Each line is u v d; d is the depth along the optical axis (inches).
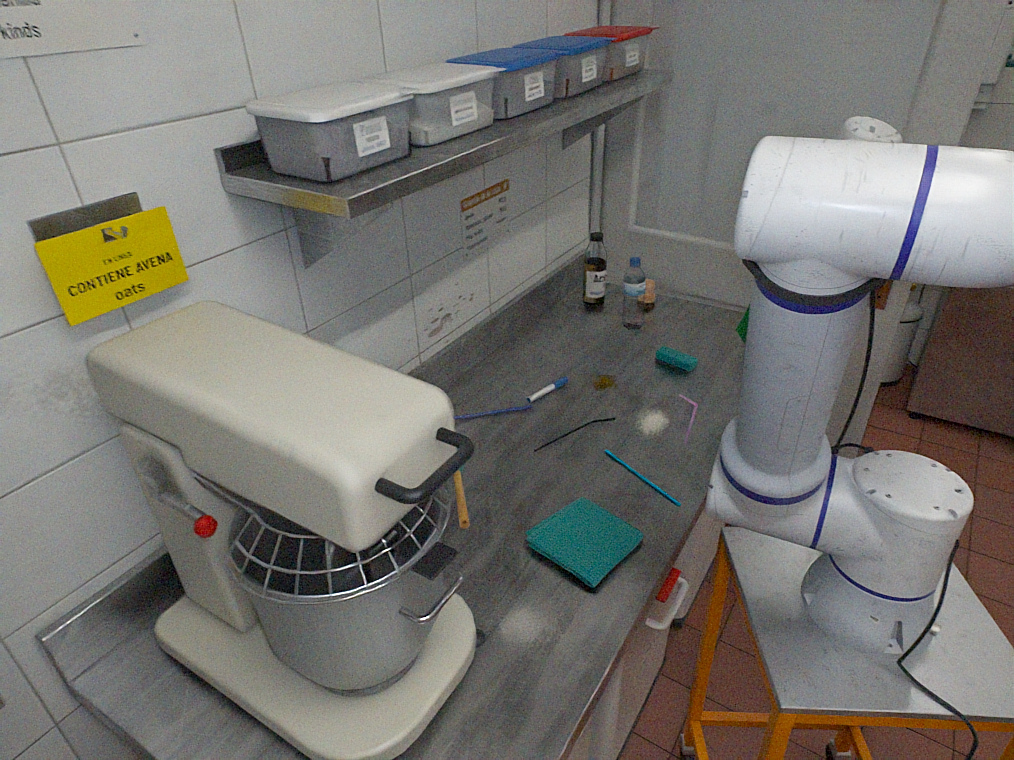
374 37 47.94
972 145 111.97
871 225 23.42
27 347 34.40
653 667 68.39
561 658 40.60
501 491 53.21
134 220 35.68
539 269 77.96
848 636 43.42
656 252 85.62
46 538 37.87
